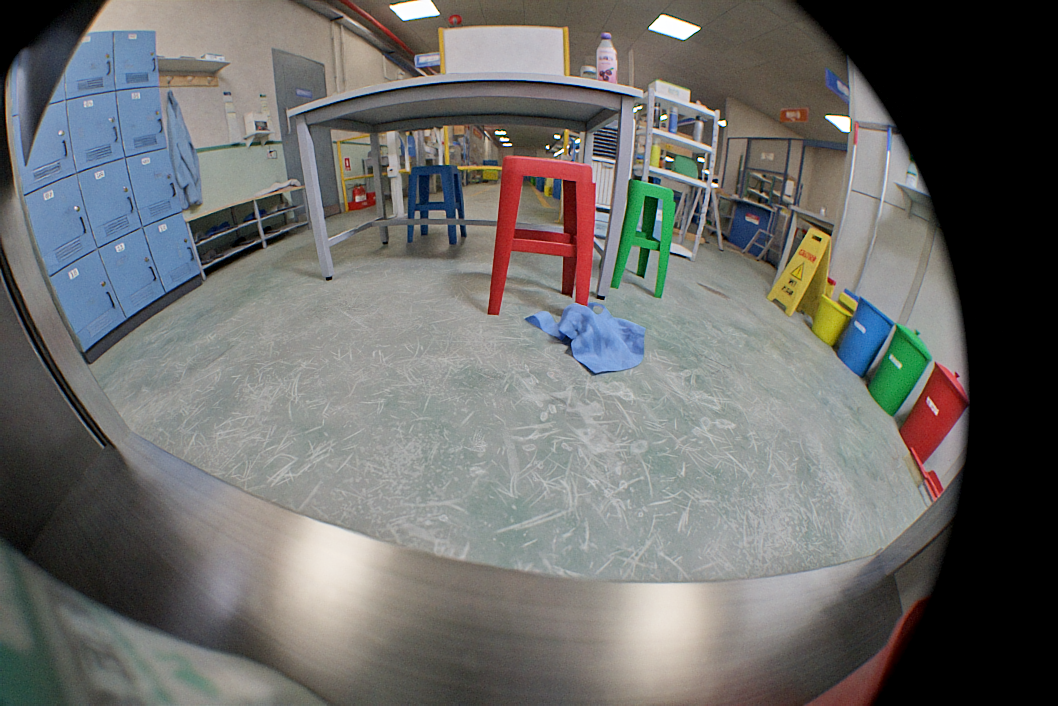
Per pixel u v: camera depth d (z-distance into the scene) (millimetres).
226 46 1083
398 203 2597
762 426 473
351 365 716
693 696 85
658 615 134
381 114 1006
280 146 2200
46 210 472
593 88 528
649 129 1215
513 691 118
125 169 790
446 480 465
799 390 553
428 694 120
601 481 438
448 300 976
